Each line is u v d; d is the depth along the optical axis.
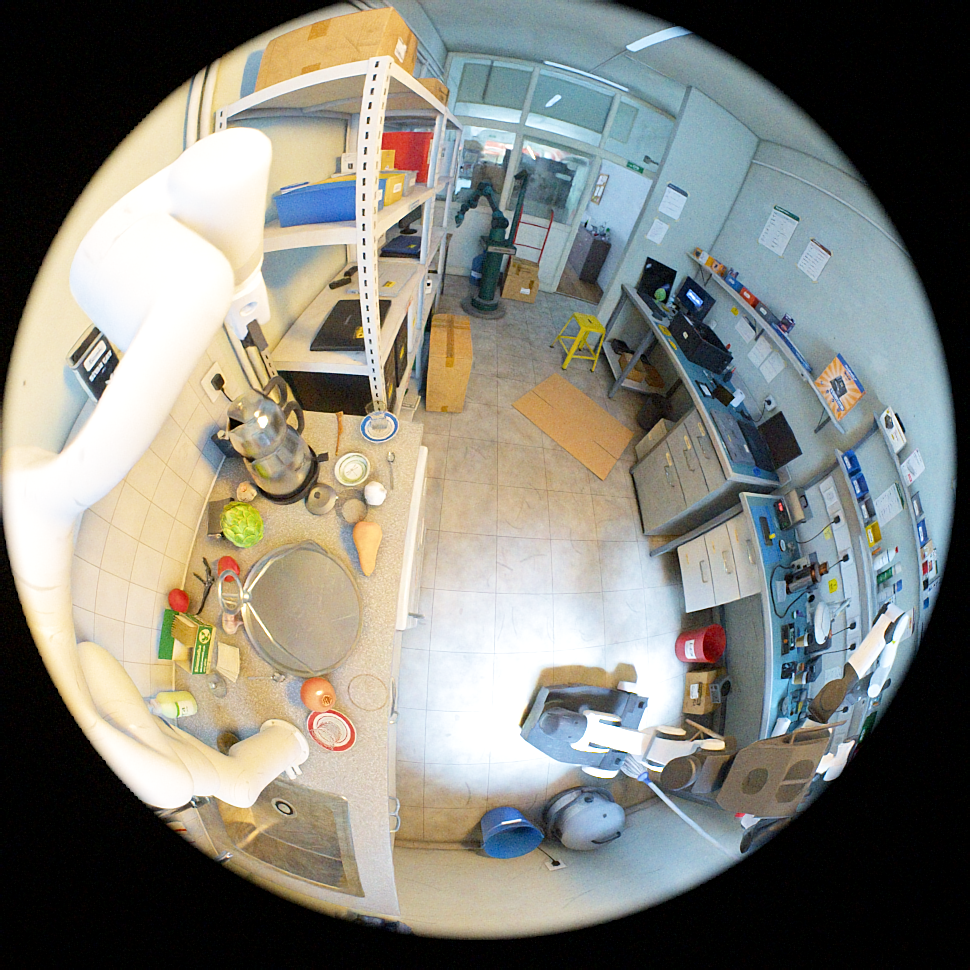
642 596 1.570
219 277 0.085
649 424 2.281
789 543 0.913
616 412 2.406
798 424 1.059
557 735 0.844
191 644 0.345
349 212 0.501
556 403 2.307
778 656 0.599
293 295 0.894
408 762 0.906
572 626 1.432
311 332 0.914
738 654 1.161
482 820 0.701
